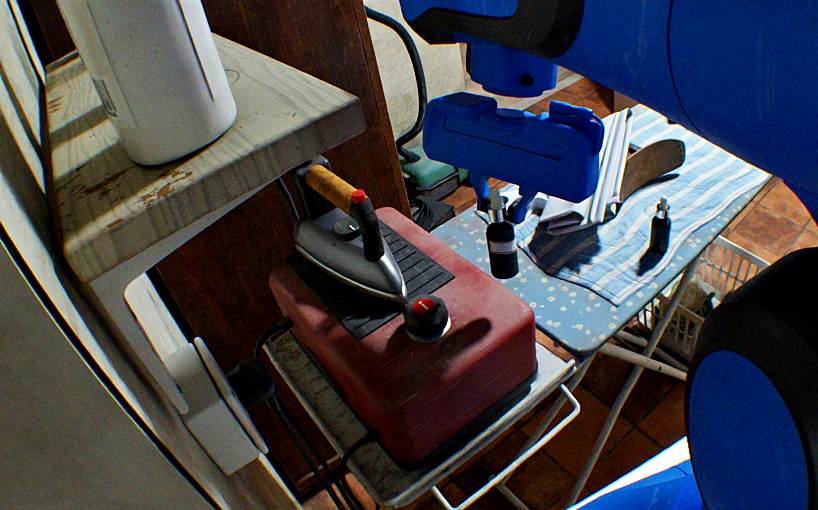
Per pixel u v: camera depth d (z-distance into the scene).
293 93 0.331
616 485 0.765
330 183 0.694
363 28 1.026
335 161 1.123
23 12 0.717
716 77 0.180
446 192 2.568
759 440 0.115
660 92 0.228
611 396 1.650
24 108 0.387
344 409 0.768
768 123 0.163
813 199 0.181
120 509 0.277
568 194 0.542
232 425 0.423
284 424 0.512
